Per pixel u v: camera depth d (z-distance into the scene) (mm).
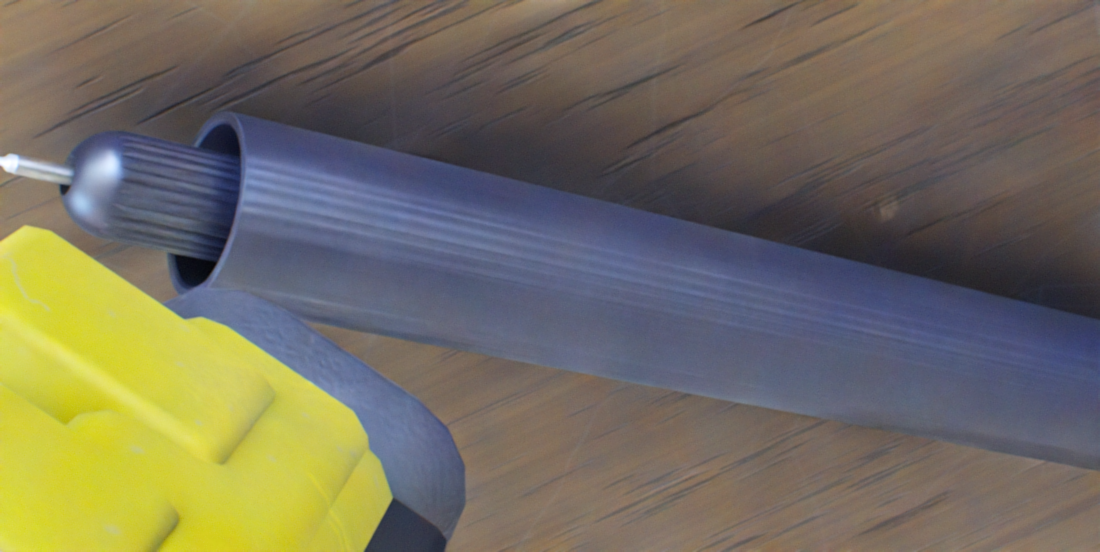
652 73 137
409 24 129
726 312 138
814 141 146
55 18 121
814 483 171
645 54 136
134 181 120
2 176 127
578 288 132
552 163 140
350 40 129
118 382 65
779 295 141
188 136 129
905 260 157
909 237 155
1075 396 155
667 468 164
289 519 65
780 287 141
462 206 129
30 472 57
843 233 153
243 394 69
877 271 149
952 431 153
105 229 121
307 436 70
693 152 143
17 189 128
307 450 69
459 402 152
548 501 162
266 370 72
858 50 142
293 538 64
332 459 70
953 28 143
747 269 140
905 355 146
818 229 152
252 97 129
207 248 124
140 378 65
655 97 139
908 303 148
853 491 173
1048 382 153
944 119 148
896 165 150
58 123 126
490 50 132
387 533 71
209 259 125
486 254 129
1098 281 165
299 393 72
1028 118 151
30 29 121
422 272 127
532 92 135
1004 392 151
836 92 144
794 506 172
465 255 128
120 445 63
